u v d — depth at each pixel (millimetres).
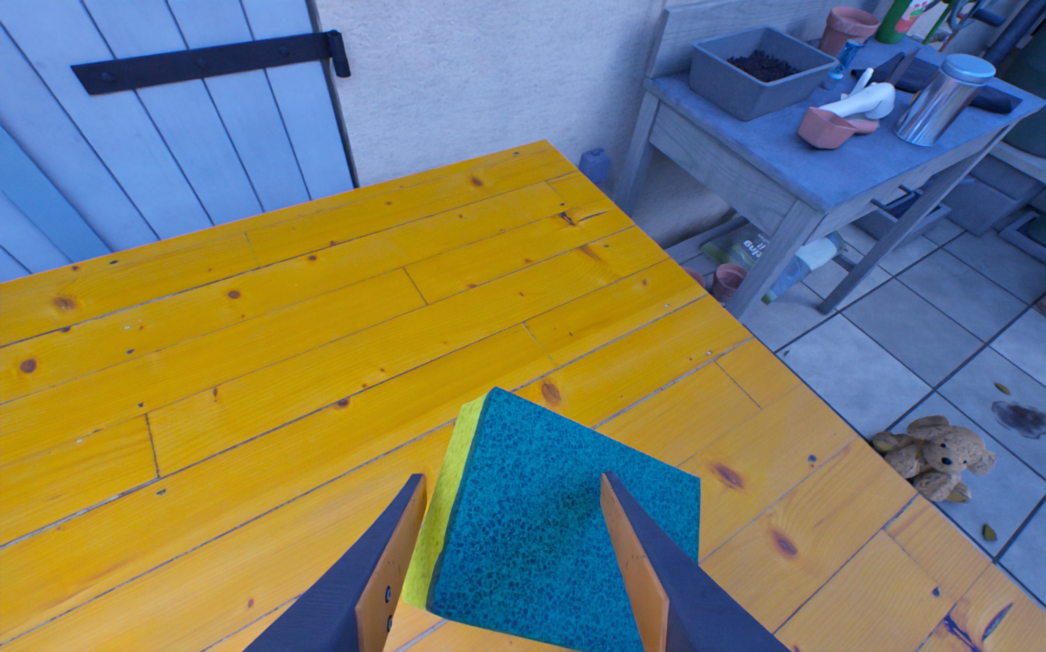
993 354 1777
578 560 150
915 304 1901
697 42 948
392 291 602
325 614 85
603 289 640
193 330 540
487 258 654
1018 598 450
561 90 1011
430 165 965
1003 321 1893
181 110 668
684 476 187
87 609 376
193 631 374
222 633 375
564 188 766
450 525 135
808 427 541
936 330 1825
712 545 452
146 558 401
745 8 1018
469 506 138
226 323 550
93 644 363
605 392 543
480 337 572
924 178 1075
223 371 512
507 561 138
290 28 669
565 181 778
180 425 472
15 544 398
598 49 986
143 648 365
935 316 1870
